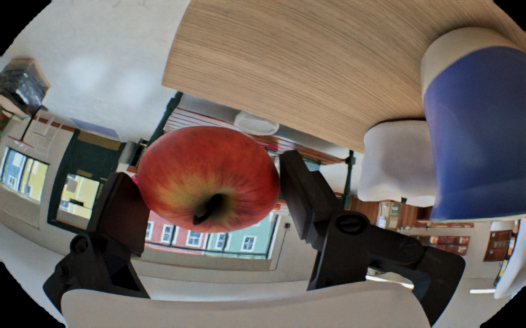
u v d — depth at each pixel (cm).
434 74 5.9
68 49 71.5
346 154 216.0
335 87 12.1
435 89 6.0
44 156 219.5
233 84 13.4
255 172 8.2
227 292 285.2
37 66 77.9
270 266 385.8
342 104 13.9
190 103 149.3
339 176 326.9
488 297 121.0
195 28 8.0
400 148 13.2
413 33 6.2
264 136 152.2
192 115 130.6
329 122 17.1
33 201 195.4
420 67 7.7
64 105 167.7
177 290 247.0
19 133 193.3
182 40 9.0
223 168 7.5
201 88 14.3
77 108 175.9
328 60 9.7
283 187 9.7
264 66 11.0
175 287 257.3
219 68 11.6
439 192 5.7
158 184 6.9
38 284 67.3
